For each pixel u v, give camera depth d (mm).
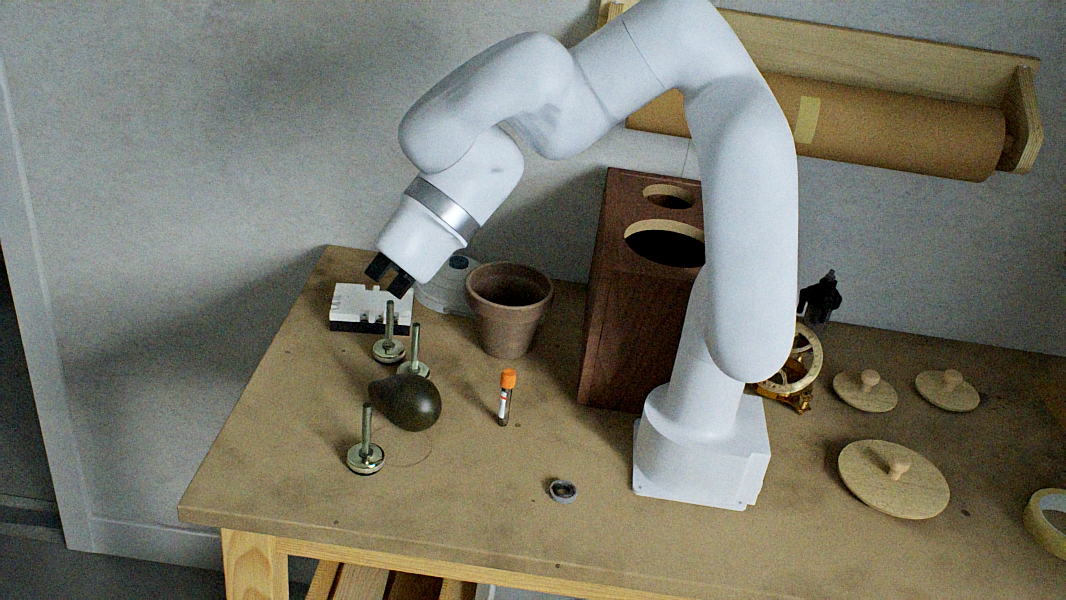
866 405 1246
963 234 1351
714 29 814
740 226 794
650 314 1107
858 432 1217
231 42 1278
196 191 1404
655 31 806
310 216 1413
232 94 1318
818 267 1397
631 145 1315
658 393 1103
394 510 1000
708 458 1033
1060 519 1128
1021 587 1027
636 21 814
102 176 1402
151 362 1585
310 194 1393
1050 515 1132
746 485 1063
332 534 971
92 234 1458
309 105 1318
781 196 784
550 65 813
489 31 1244
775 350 869
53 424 1658
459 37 1251
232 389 1604
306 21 1255
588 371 1158
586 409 1183
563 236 1400
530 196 1369
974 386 1341
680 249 1358
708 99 816
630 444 1138
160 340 1559
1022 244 1353
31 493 1936
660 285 1085
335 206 1401
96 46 1295
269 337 1539
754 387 1245
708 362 994
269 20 1258
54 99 1341
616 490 1069
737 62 831
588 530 1012
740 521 1054
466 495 1032
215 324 1533
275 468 1027
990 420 1277
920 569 1029
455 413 1143
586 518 1027
